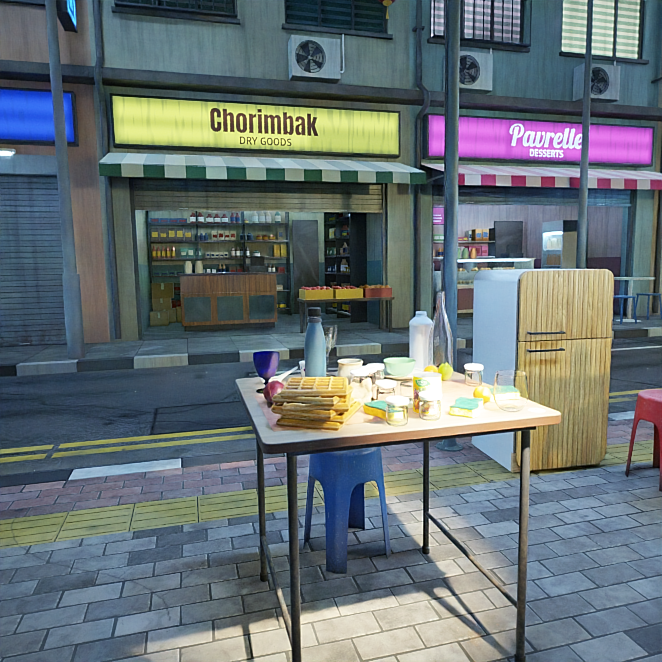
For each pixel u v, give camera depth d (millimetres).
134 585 1962
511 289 2873
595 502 2570
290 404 1317
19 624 1759
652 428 3685
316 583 1953
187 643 1654
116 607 1834
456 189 3158
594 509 2500
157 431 3791
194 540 2277
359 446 1311
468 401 1452
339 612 1792
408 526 2368
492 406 1495
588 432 2953
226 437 3638
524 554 1490
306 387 1364
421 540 2243
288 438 1252
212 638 1677
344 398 1380
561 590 1887
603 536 2250
